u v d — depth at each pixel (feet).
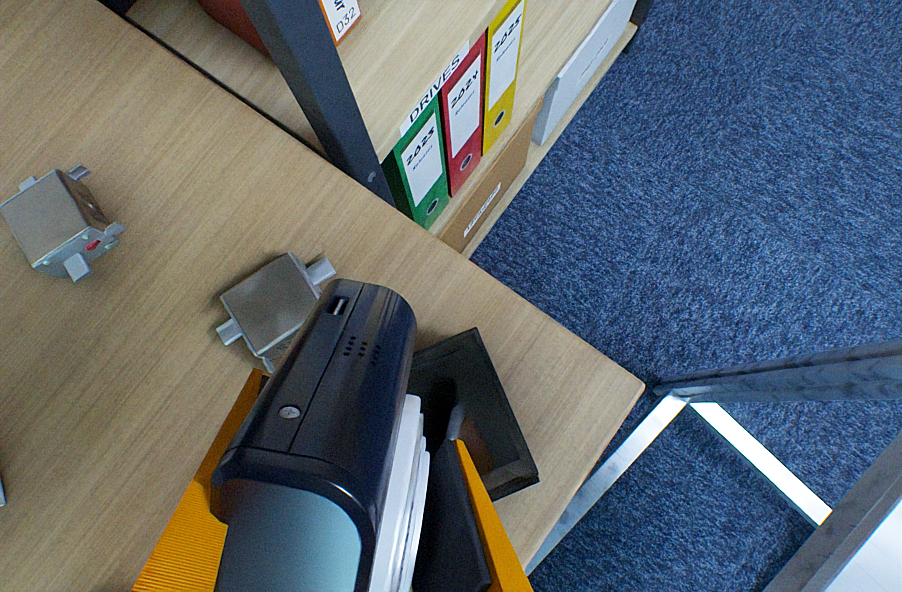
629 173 4.243
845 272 4.017
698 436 3.864
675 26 4.448
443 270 1.210
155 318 1.225
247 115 1.304
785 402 3.874
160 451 1.171
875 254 4.029
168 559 0.191
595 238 4.163
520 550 1.097
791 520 3.733
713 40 4.407
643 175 4.234
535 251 4.170
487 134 2.539
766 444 3.830
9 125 1.333
